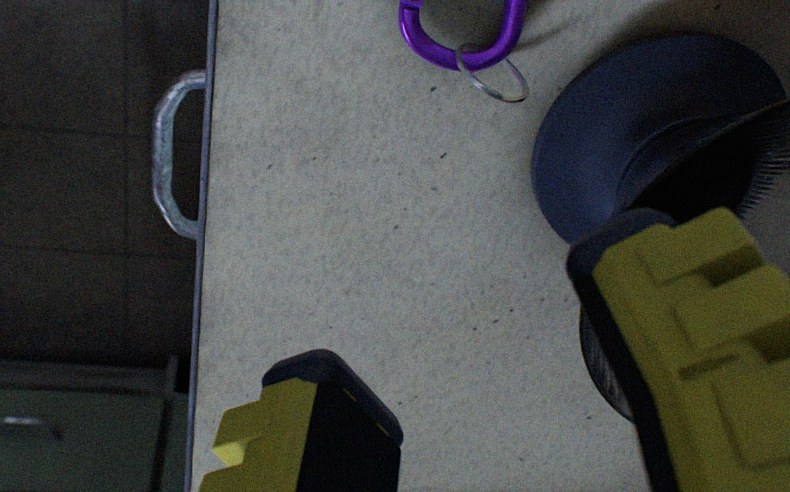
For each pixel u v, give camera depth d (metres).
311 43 0.260
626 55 0.254
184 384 1.512
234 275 0.305
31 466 1.188
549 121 0.266
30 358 1.464
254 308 0.314
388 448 0.113
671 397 0.074
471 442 0.357
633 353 0.081
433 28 0.259
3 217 1.311
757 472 0.064
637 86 0.258
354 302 0.314
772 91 0.263
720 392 0.070
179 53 1.182
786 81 0.274
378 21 0.257
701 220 0.086
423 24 0.258
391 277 0.309
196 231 0.431
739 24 0.263
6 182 1.279
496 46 0.254
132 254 1.358
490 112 0.275
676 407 0.073
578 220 0.284
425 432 0.352
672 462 0.070
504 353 0.331
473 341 0.327
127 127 1.239
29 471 1.179
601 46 0.265
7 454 1.203
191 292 1.404
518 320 0.322
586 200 0.277
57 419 1.277
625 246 0.091
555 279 0.313
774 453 0.063
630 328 0.083
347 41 0.260
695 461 0.068
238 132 0.275
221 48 0.260
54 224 1.322
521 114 0.276
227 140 0.276
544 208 0.282
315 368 0.110
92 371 1.463
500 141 0.281
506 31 0.251
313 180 0.286
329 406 0.105
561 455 0.364
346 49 0.261
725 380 0.070
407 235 0.299
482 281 0.312
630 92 0.258
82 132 1.240
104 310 1.416
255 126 0.274
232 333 0.320
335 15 0.256
